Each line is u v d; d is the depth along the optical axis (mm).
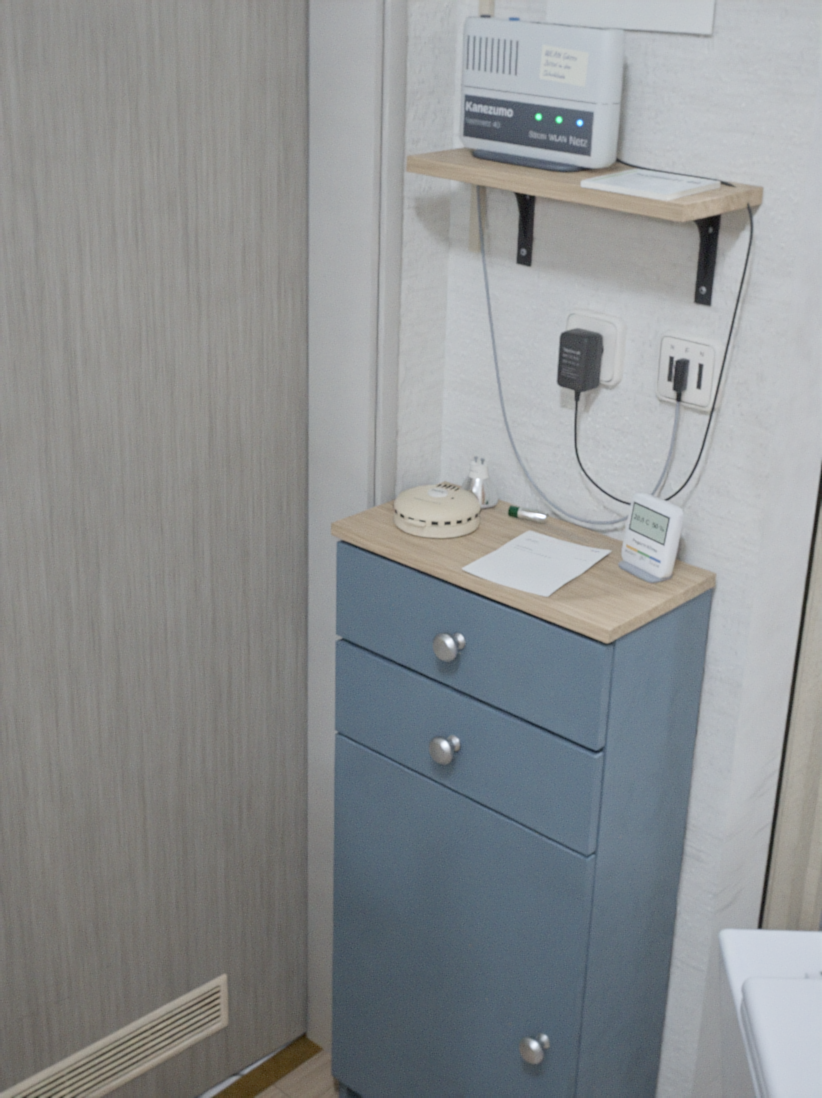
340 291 1867
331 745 2116
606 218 1749
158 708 1946
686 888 1941
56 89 1593
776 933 1814
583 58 1606
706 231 1655
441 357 1967
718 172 1638
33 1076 1986
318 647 2078
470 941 1908
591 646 1645
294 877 2225
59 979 1967
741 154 1615
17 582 1742
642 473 1812
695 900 1936
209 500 1902
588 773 1698
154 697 1936
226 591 1967
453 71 1834
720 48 1598
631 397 1793
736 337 1678
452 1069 2001
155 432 1813
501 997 1897
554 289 1826
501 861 1831
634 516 1750
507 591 1700
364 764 1953
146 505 1836
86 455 1755
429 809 1893
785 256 1612
